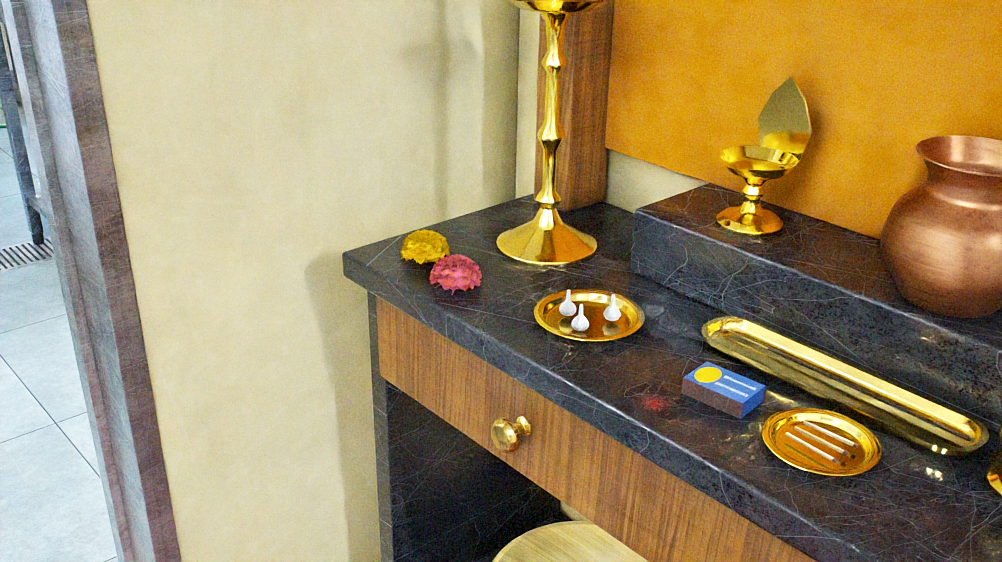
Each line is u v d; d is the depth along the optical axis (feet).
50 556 6.449
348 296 3.883
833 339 2.736
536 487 4.504
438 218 4.064
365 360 4.064
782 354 2.751
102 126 2.980
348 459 4.197
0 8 9.413
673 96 3.410
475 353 2.936
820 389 2.553
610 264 3.327
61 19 2.796
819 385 2.639
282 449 3.928
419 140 3.851
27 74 3.025
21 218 11.641
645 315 2.995
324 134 3.544
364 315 3.975
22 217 11.669
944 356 2.496
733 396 2.497
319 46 3.404
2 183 12.690
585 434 2.752
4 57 10.027
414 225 3.988
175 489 3.644
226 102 3.242
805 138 2.959
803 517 2.153
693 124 3.379
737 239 2.959
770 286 2.848
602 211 3.766
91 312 3.365
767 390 2.618
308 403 3.936
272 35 3.270
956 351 2.467
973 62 2.609
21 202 12.103
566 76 3.511
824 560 2.137
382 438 3.763
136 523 3.731
